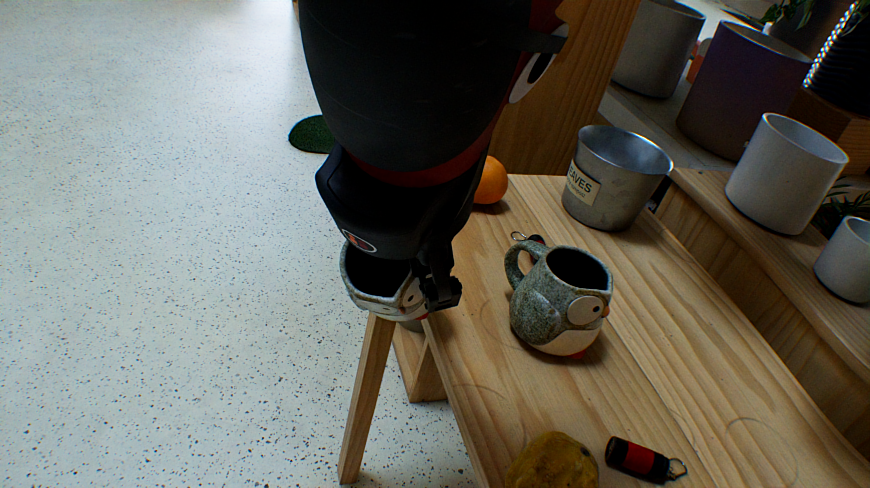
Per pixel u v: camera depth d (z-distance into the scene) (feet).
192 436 3.989
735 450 1.720
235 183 6.557
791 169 2.357
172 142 6.983
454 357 1.807
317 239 6.041
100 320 4.614
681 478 1.602
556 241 2.469
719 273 2.624
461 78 0.644
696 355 2.052
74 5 10.250
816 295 2.194
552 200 2.752
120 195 5.960
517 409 1.693
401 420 4.453
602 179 2.449
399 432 4.364
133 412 4.029
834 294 2.235
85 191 5.892
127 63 8.533
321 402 4.437
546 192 2.804
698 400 1.870
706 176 2.883
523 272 2.241
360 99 0.689
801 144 2.642
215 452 3.931
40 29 9.086
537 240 2.311
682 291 2.360
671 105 4.234
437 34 0.594
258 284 5.328
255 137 7.482
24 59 8.086
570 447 1.384
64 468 3.553
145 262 5.256
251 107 8.134
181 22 10.321
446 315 1.954
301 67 9.665
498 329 1.951
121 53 8.791
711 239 2.669
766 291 2.363
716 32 3.442
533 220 2.569
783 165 2.377
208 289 5.150
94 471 3.599
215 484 3.747
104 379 4.186
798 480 1.659
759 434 1.791
